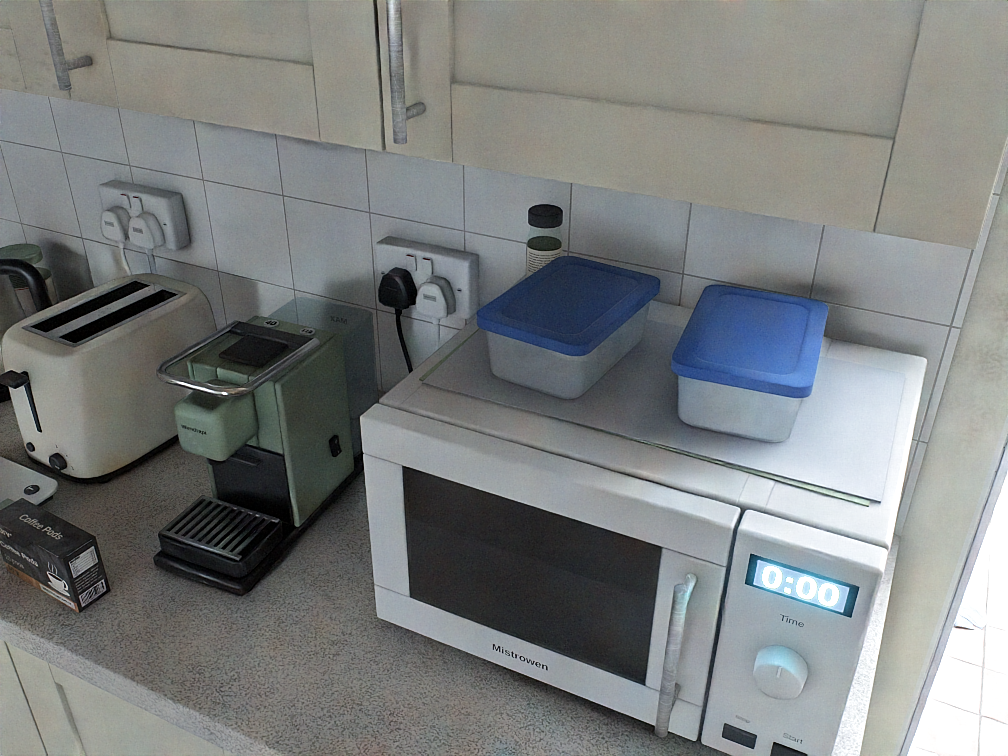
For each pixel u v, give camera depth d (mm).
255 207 1367
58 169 1524
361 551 1102
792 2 640
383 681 933
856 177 667
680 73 696
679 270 1107
